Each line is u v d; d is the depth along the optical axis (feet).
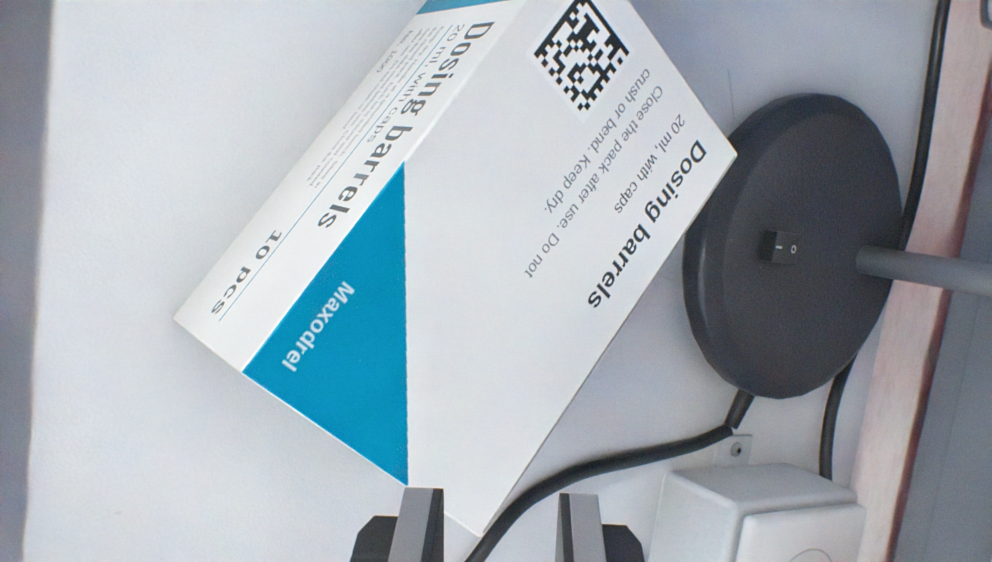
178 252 0.934
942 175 1.850
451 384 0.876
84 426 0.913
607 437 1.326
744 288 1.325
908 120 1.598
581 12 0.882
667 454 1.373
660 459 1.367
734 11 1.313
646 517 1.405
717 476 1.411
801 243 1.374
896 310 1.914
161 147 0.906
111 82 0.870
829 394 1.604
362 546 0.484
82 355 0.900
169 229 0.925
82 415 0.910
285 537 1.062
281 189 0.962
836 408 1.595
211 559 1.016
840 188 1.405
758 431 1.521
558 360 0.946
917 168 1.614
